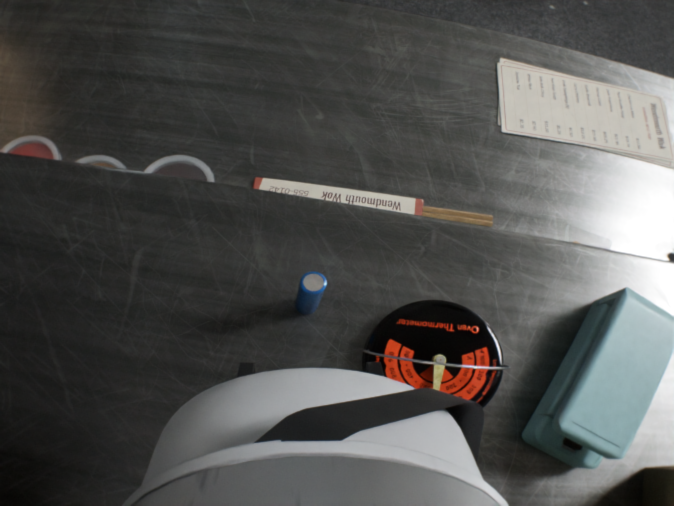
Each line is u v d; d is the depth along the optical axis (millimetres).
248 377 134
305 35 586
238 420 114
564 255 287
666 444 257
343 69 574
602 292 282
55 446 231
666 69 1772
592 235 536
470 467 113
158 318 256
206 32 576
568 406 227
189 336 255
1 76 536
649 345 239
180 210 275
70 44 557
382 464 81
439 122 562
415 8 1728
